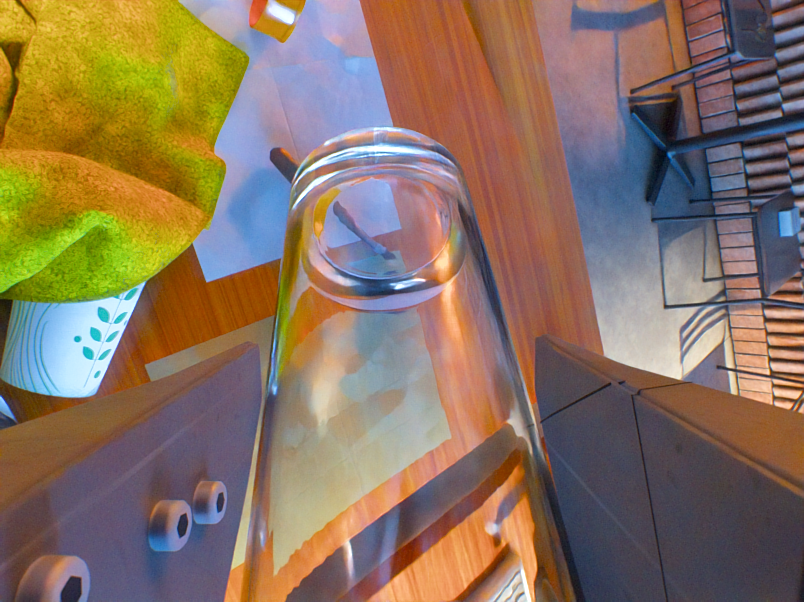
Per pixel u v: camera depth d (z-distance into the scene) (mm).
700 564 54
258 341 427
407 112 508
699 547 54
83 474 51
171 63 361
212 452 81
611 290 2240
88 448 53
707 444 52
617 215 2256
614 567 73
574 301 661
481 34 562
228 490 87
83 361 308
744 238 2688
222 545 84
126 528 58
